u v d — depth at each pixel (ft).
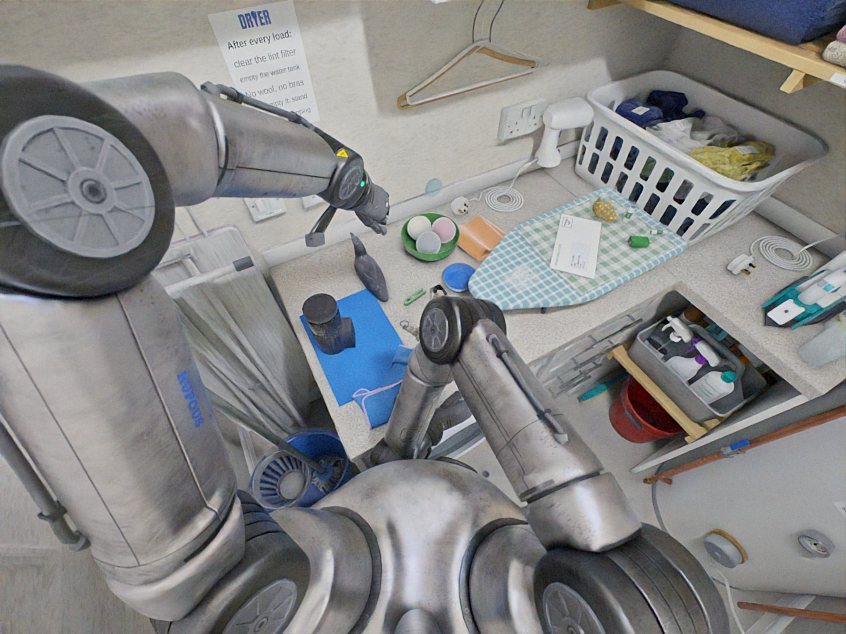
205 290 3.028
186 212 2.734
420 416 1.870
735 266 3.260
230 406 2.511
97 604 2.127
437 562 1.437
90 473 0.623
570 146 4.262
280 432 5.540
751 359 3.661
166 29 1.968
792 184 3.497
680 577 0.923
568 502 1.023
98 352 0.583
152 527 0.712
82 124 0.506
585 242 3.166
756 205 3.480
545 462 1.110
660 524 4.771
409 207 3.740
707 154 3.176
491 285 2.923
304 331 3.044
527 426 1.185
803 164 2.902
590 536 0.971
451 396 2.366
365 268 3.199
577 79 3.617
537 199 3.968
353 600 1.263
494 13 2.748
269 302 3.618
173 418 0.721
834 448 2.780
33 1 1.690
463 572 1.389
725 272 3.356
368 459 3.019
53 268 0.494
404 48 2.623
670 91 3.744
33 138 0.460
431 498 1.579
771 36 2.344
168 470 0.718
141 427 0.659
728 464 3.785
